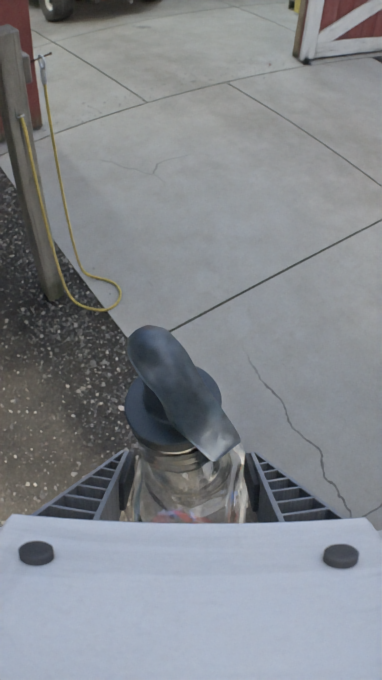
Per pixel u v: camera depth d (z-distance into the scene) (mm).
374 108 2917
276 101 2837
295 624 60
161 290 1919
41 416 1608
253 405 1663
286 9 4124
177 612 64
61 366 1719
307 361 1769
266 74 3074
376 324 1880
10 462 1510
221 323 1844
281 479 163
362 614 61
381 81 3214
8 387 1661
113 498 155
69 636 57
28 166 1368
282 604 65
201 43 3366
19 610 61
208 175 2340
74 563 75
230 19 3780
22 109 1210
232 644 57
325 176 2399
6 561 74
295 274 2000
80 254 2010
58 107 2710
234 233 2115
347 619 60
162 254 2025
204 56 3206
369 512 1464
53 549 77
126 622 61
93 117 2636
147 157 2409
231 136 2557
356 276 2015
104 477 173
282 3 4258
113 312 1850
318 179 2379
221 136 2552
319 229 2163
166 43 3343
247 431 1610
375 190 2369
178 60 3143
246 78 3011
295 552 80
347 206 2273
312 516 135
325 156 2508
